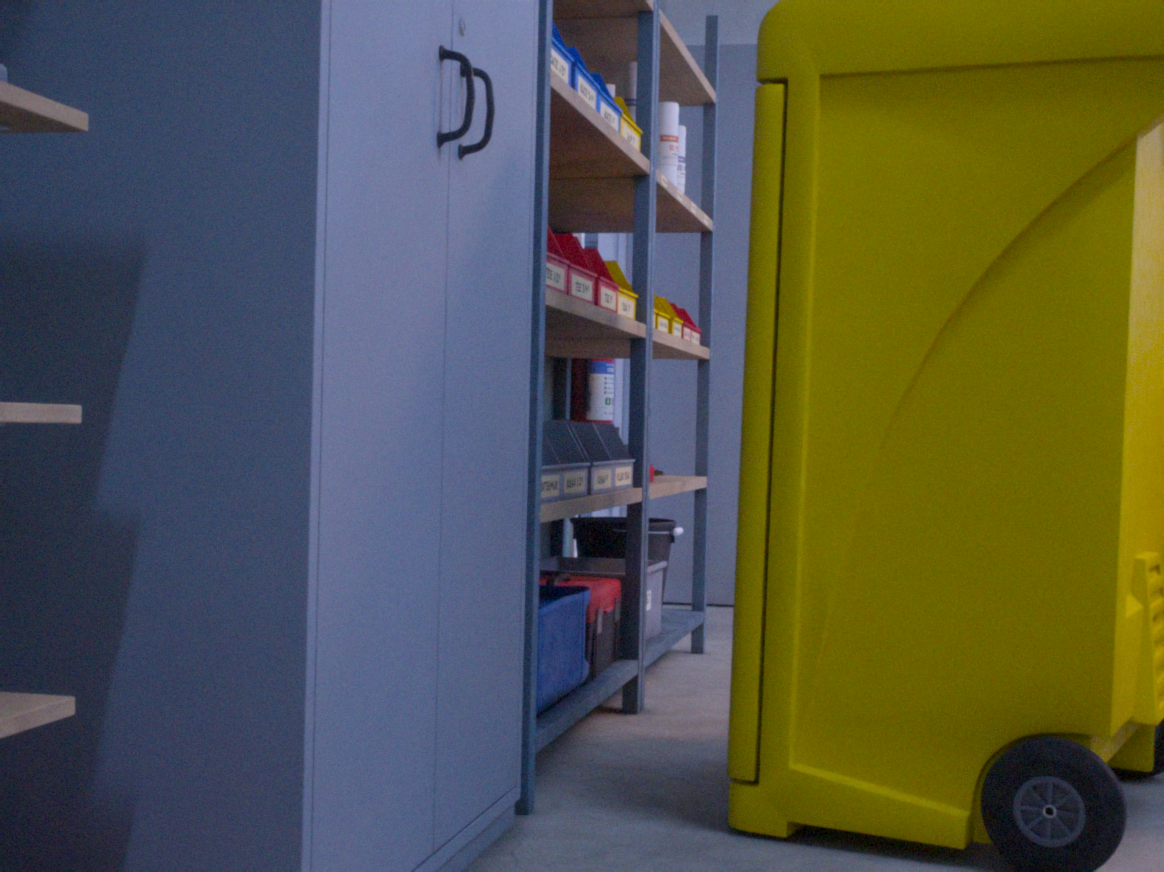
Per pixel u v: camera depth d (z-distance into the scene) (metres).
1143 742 2.917
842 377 2.430
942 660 2.376
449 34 2.081
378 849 1.886
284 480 1.664
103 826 1.707
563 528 4.589
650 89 3.519
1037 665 2.314
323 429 1.687
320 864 1.707
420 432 2.003
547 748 3.129
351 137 1.747
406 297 1.938
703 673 4.141
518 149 2.430
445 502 2.111
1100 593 2.275
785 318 2.455
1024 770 2.283
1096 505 2.279
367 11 1.786
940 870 2.315
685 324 4.151
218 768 1.678
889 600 2.413
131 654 1.700
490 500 2.323
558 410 4.592
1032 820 2.287
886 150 2.402
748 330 2.486
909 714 2.397
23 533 1.728
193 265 1.686
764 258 2.471
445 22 2.063
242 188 1.675
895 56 2.381
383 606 1.883
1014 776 2.289
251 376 1.672
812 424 2.450
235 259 1.676
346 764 1.776
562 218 4.291
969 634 2.358
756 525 2.473
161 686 1.693
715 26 4.498
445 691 2.130
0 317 1.735
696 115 5.742
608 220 4.310
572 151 3.246
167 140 1.693
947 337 2.377
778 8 2.466
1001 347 2.341
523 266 2.475
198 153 1.686
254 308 1.671
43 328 1.724
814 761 2.463
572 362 4.712
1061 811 2.261
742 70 5.716
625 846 2.408
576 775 2.892
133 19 1.702
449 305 2.108
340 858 1.765
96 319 1.710
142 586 1.698
